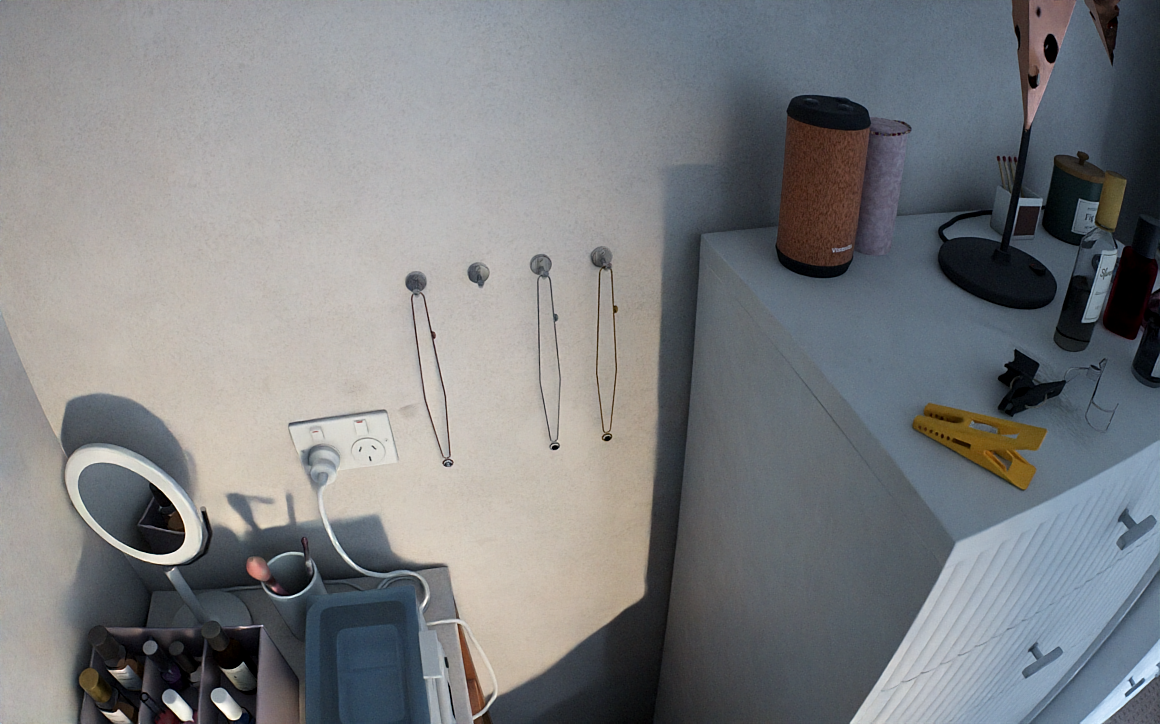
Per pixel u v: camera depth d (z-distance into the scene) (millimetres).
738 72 629
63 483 645
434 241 653
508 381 757
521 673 1083
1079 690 786
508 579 935
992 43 662
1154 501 498
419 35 547
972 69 676
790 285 602
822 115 534
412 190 621
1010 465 390
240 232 598
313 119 562
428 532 852
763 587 645
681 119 644
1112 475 380
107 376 632
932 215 746
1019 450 401
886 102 679
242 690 608
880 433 430
